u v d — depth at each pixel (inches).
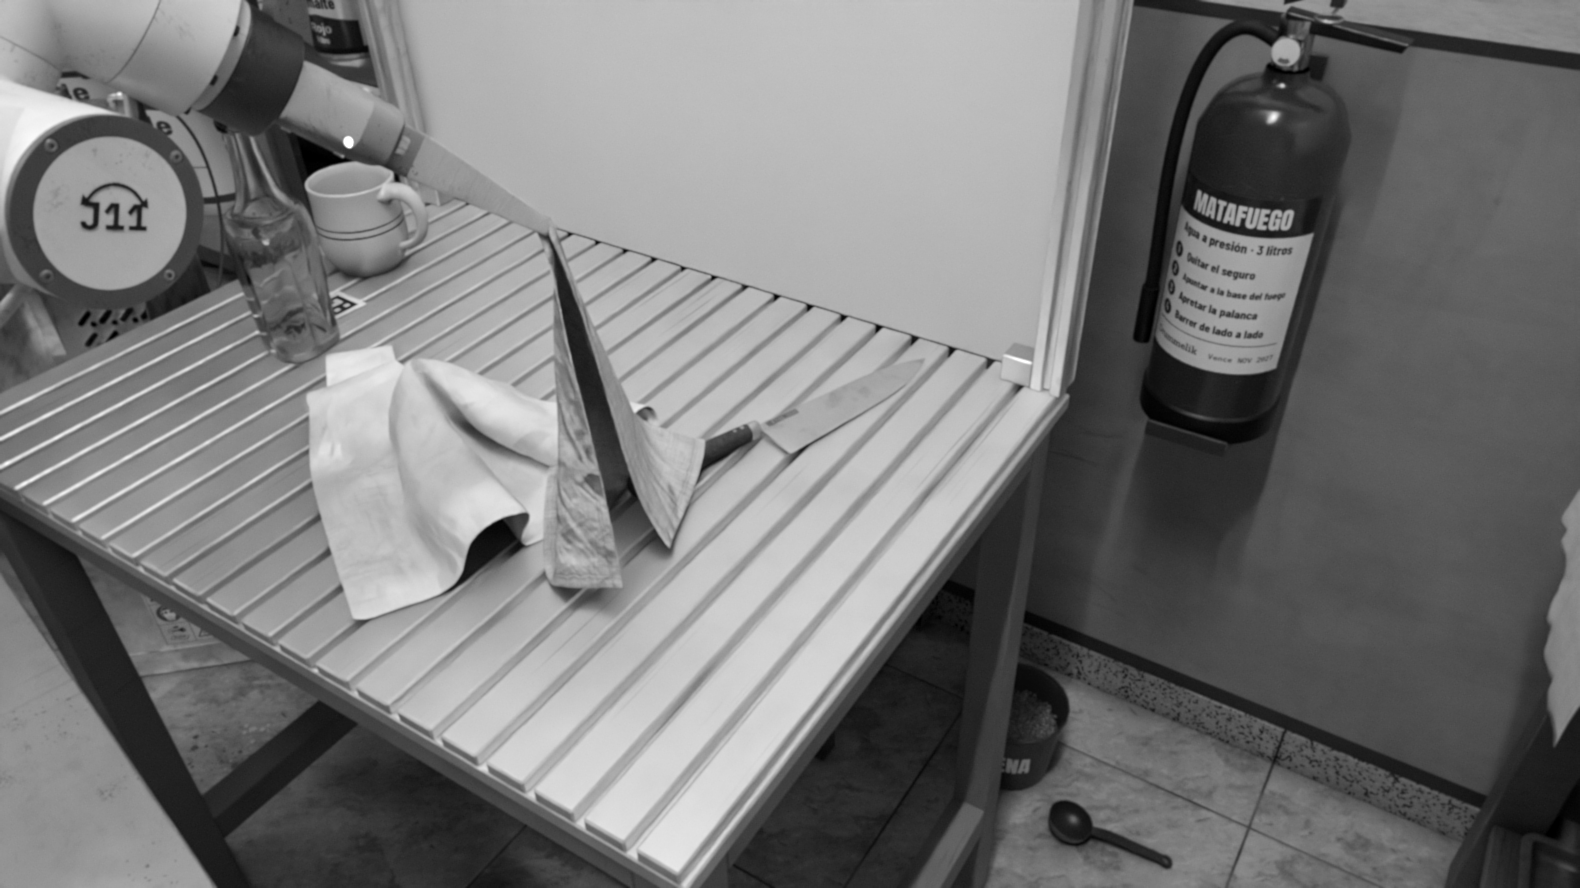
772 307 46.93
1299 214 44.77
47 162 17.50
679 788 28.75
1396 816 64.52
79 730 30.51
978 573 46.90
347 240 47.86
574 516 32.39
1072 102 35.47
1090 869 62.14
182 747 69.64
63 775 29.37
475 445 38.60
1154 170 53.12
